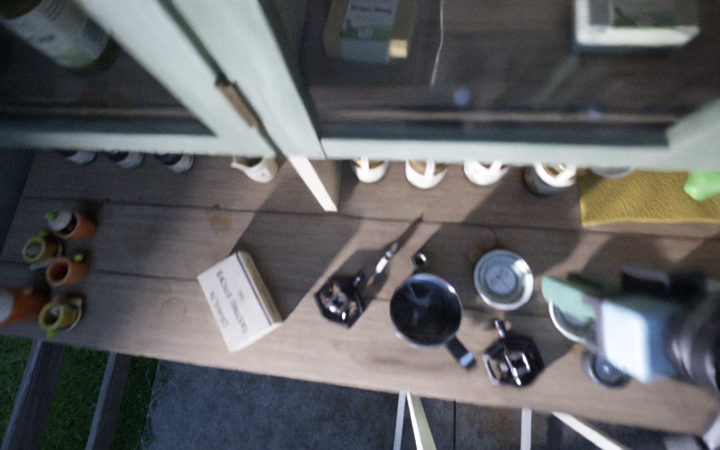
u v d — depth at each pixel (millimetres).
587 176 538
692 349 187
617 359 226
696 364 185
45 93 342
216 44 173
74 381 1440
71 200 668
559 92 266
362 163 496
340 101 279
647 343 205
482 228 542
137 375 1402
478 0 298
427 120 272
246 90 211
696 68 256
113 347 578
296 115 236
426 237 551
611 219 517
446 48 290
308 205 594
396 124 279
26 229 664
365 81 293
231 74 197
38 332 605
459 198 560
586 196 531
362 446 1239
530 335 494
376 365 513
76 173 681
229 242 597
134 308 591
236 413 1329
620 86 260
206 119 255
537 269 515
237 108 225
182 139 298
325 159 455
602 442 702
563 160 266
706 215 498
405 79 288
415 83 286
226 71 194
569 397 468
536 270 515
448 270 533
